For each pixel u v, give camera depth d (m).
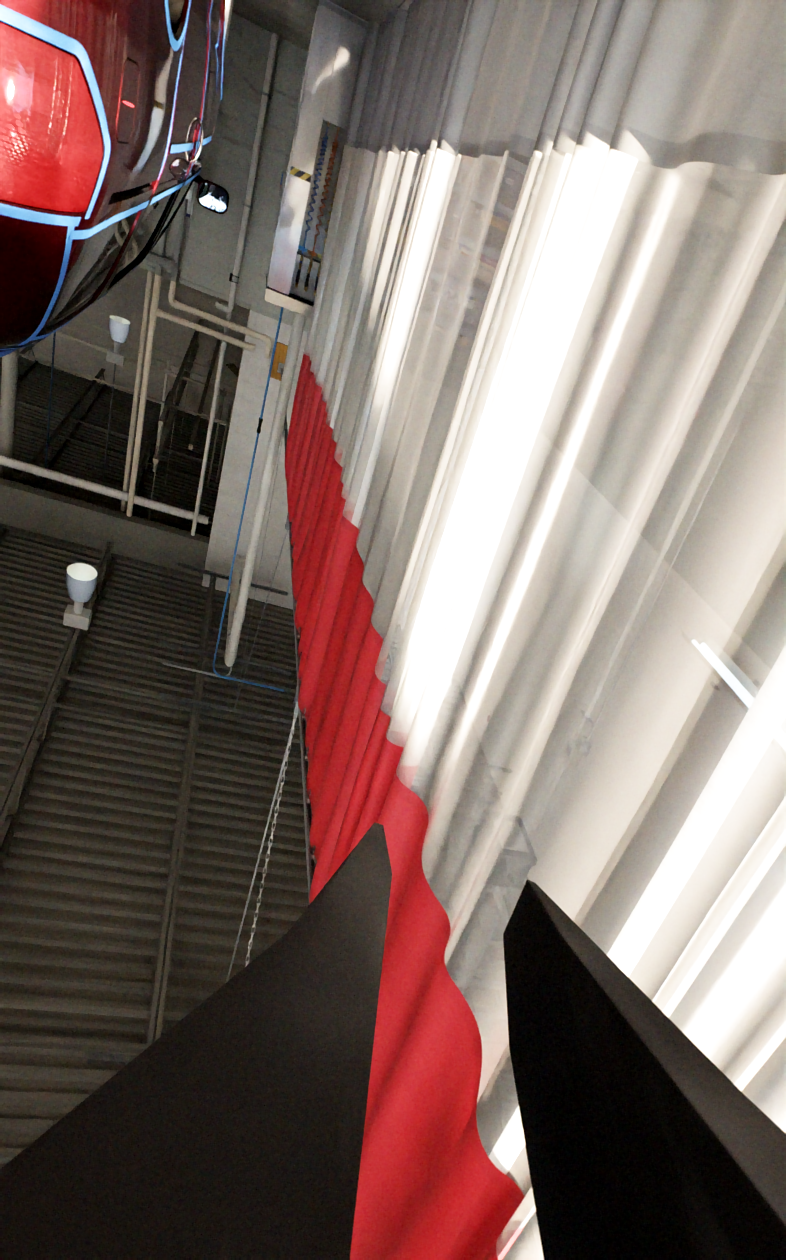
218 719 8.182
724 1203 0.057
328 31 5.115
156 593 9.704
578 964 0.083
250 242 8.389
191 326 8.610
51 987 5.165
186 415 15.816
